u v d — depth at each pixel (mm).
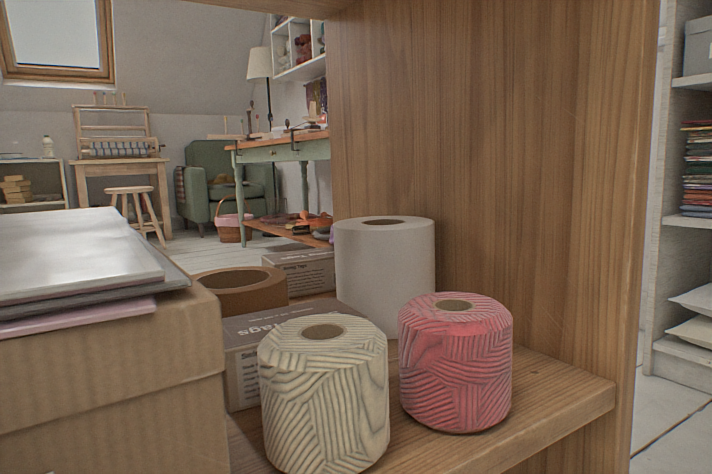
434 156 459
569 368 347
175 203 4426
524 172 370
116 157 4110
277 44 3342
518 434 269
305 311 363
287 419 226
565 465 370
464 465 245
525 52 356
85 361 162
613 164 308
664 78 1118
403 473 238
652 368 1239
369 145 556
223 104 4479
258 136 2891
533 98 355
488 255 413
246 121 4701
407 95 484
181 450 187
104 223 326
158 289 177
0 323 155
